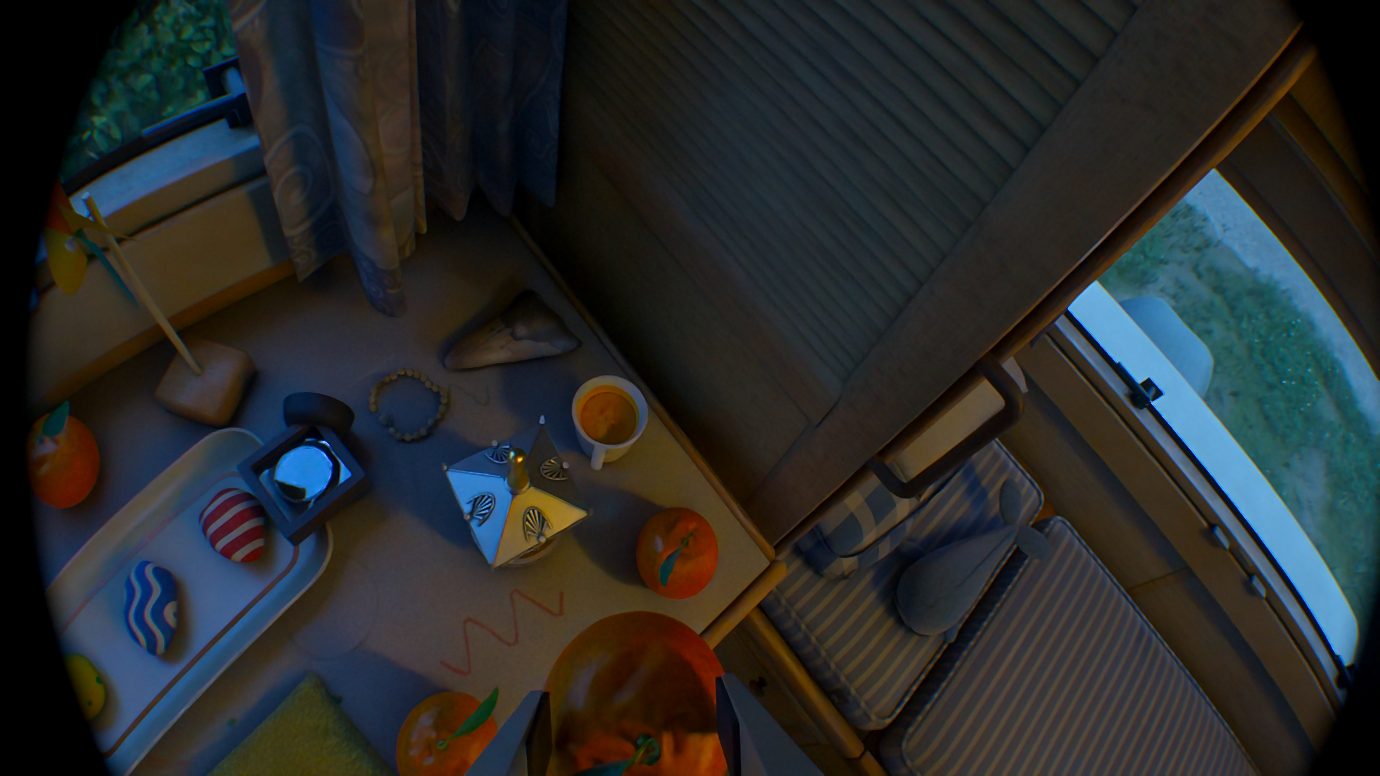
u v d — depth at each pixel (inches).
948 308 12.87
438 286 22.50
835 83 12.72
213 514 15.86
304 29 13.62
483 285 23.05
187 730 14.26
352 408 19.58
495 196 22.08
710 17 14.36
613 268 23.83
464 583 18.20
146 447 17.04
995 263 11.57
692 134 16.89
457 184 20.53
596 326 23.57
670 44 15.98
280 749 14.53
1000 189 11.09
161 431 17.40
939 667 36.78
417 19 16.11
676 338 22.67
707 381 22.42
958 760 32.82
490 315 22.55
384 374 20.41
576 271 26.46
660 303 22.37
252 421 18.43
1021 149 10.58
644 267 22.05
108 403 17.17
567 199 24.05
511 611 18.22
